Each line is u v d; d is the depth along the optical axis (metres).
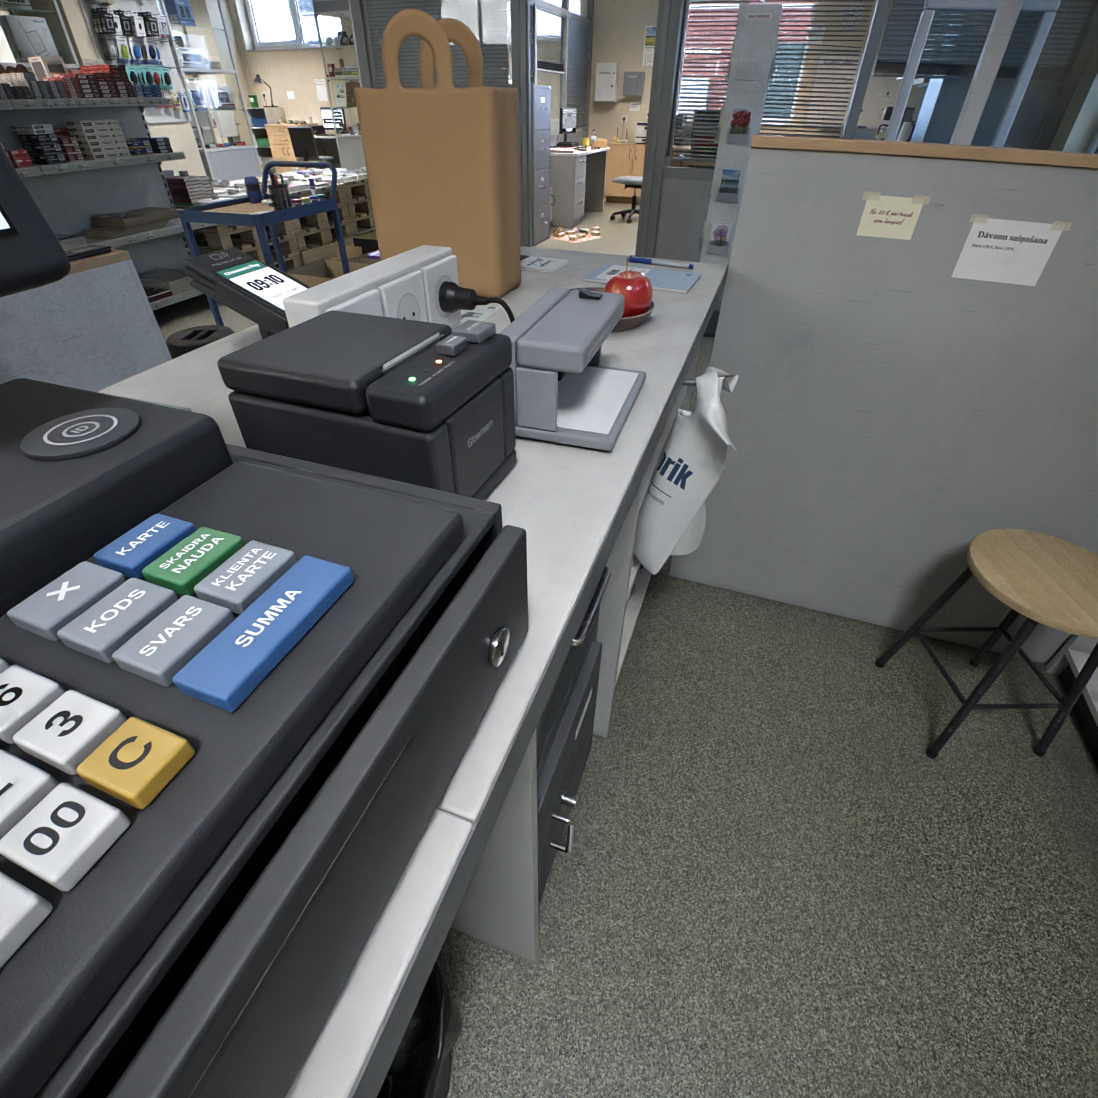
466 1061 0.859
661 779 1.236
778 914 1.028
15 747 0.170
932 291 1.096
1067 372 1.096
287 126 9.077
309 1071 0.201
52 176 3.239
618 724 1.345
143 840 0.149
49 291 1.592
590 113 8.060
